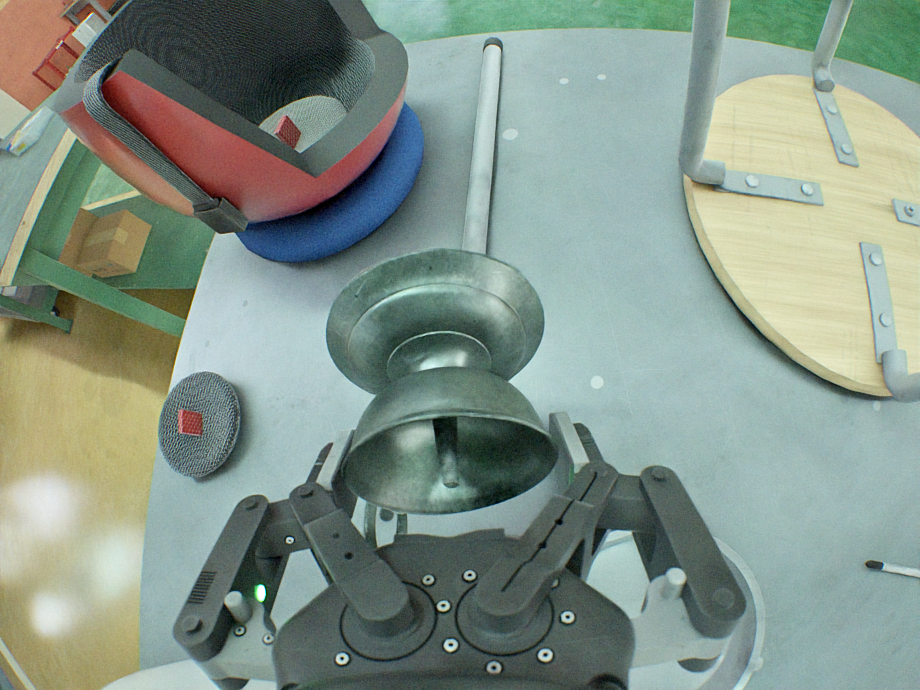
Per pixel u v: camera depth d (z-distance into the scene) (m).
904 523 0.202
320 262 0.385
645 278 0.305
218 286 0.415
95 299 0.813
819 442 0.241
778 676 0.202
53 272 0.693
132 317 0.941
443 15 1.550
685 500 0.109
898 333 0.221
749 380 0.266
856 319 0.234
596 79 0.368
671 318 0.293
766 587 0.225
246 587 0.099
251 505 0.121
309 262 0.388
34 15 2.299
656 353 0.289
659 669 0.219
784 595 0.219
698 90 0.204
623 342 0.297
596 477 0.124
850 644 0.190
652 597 0.089
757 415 0.259
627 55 0.368
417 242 0.363
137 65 0.158
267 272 0.400
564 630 0.078
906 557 0.194
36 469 1.528
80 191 0.762
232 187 0.243
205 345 0.398
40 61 2.647
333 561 0.095
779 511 0.237
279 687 0.069
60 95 0.189
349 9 0.283
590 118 0.356
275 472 0.339
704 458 0.262
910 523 0.200
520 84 0.388
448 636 0.080
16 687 1.261
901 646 0.172
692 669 0.080
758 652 0.186
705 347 0.281
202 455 0.345
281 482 0.335
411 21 1.591
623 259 0.313
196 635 0.076
